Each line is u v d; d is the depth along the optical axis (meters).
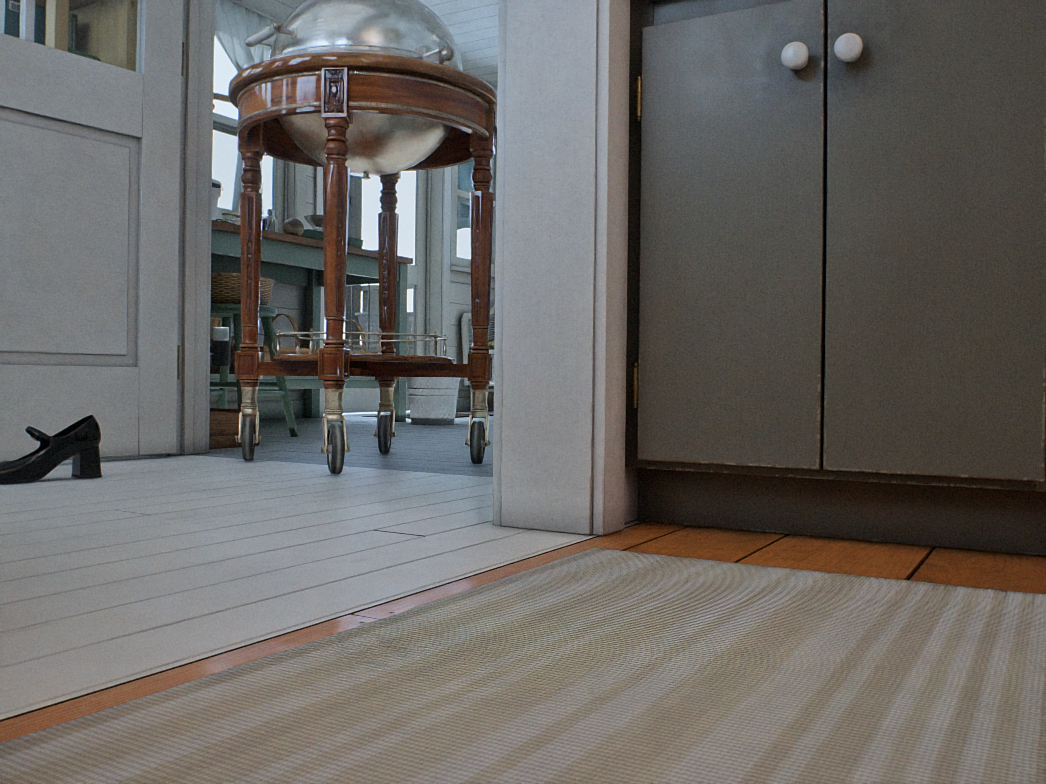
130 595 0.894
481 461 2.296
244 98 2.184
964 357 1.120
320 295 4.926
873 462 1.173
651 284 1.321
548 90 1.309
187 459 2.377
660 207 1.314
